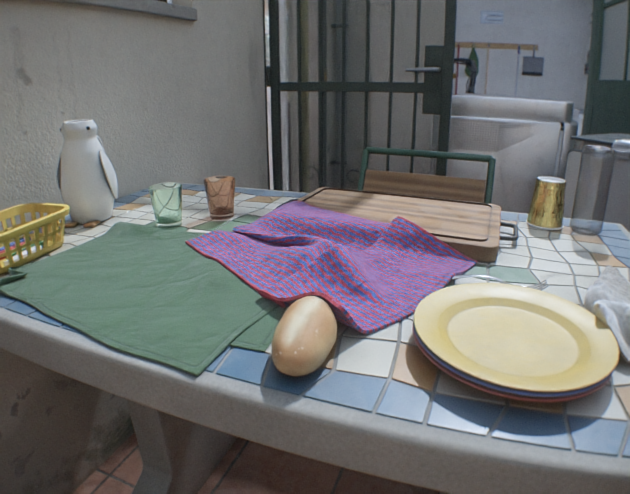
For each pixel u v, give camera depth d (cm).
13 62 79.8
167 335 48.3
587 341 42.4
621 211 110.5
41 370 95.7
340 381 41.4
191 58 136.1
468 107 189.2
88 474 111.5
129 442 125.5
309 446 38.5
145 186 124.4
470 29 497.2
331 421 36.9
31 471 92.9
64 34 90.4
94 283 61.1
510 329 46.5
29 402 92.6
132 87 113.8
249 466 118.5
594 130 219.5
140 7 108.8
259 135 187.2
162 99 126.1
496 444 33.2
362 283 57.2
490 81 508.9
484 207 88.8
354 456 37.0
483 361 41.2
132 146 117.2
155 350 45.7
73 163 83.6
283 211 83.4
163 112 127.4
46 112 89.8
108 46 103.5
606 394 37.5
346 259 59.9
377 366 43.6
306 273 59.9
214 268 64.5
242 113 171.3
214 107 152.4
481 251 68.0
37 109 87.5
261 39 177.6
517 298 51.7
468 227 76.4
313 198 95.7
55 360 49.5
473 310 50.8
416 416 36.6
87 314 52.4
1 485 84.4
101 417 115.7
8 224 84.6
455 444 33.6
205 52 142.7
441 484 34.7
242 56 165.4
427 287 59.3
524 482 31.8
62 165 84.6
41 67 86.5
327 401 38.8
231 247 73.3
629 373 40.1
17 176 85.3
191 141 142.5
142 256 71.0
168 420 94.5
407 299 56.1
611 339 41.0
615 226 85.9
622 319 44.5
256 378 41.9
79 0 90.2
